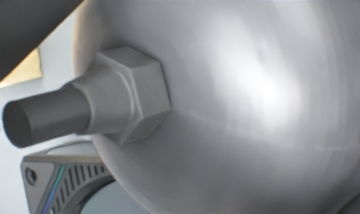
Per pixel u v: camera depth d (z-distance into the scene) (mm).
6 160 311
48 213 252
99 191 239
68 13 105
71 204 243
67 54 265
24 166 256
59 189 244
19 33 96
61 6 100
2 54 97
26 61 273
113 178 226
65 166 239
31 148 295
